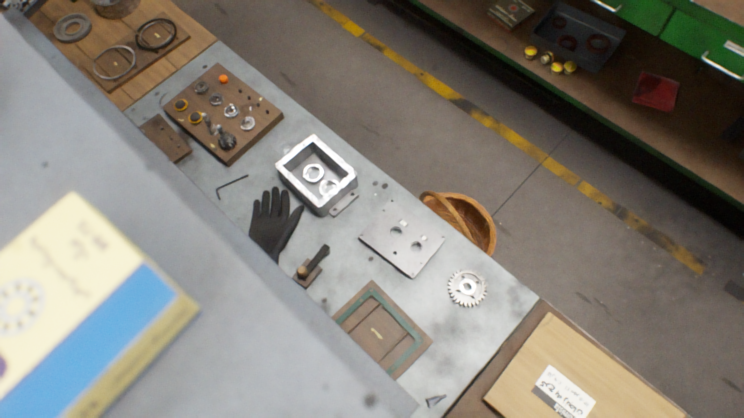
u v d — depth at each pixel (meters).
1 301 0.354
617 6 1.728
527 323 1.133
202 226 0.420
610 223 2.155
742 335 1.927
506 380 1.058
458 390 1.080
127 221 0.426
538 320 1.134
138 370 0.362
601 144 2.325
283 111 1.428
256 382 0.363
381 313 1.150
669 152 2.039
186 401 0.360
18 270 0.363
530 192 2.240
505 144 2.355
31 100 0.490
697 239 2.102
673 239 2.108
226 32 2.769
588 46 2.271
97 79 1.505
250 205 1.304
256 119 1.387
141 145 0.872
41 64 0.510
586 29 2.339
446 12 2.442
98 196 0.439
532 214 2.194
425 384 1.090
